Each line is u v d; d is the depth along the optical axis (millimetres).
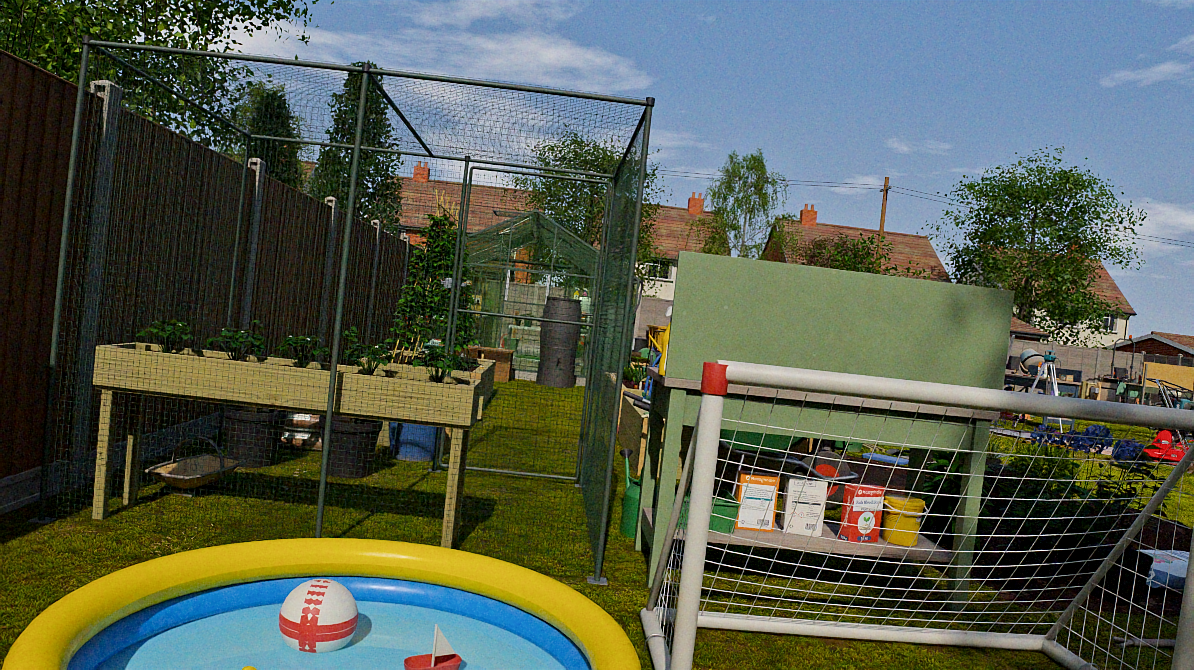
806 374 2078
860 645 2719
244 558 2362
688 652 2079
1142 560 3600
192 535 3090
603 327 4390
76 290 3411
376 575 2563
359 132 3042
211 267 4797
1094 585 2597
